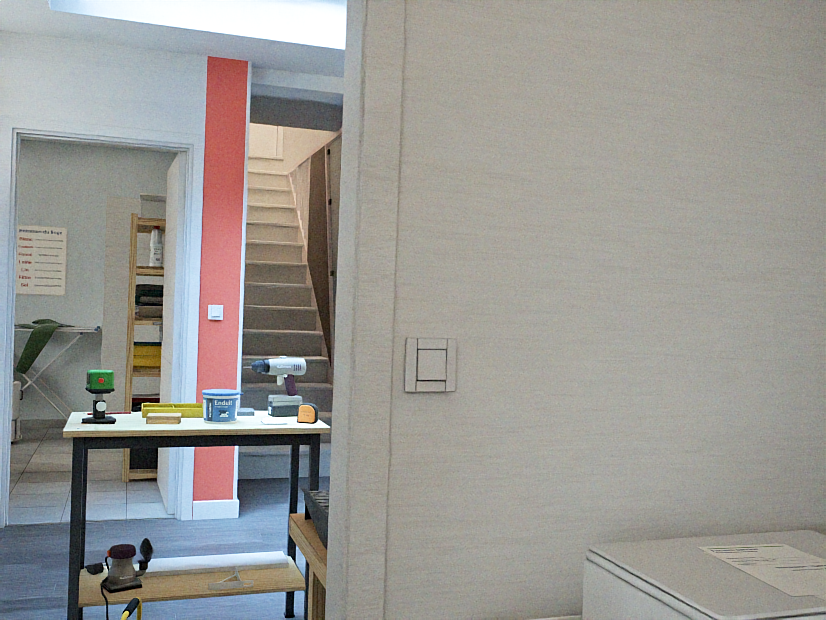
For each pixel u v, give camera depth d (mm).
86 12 4019
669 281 1394
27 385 6999
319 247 7041
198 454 4665
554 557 1336
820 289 1496
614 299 1362
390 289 1227
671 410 1401
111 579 2826
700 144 1409
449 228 1268
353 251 1224
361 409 1217
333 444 1303
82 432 2668
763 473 1464
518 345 1308
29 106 4358
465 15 1269
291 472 3268
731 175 1430
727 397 1436
